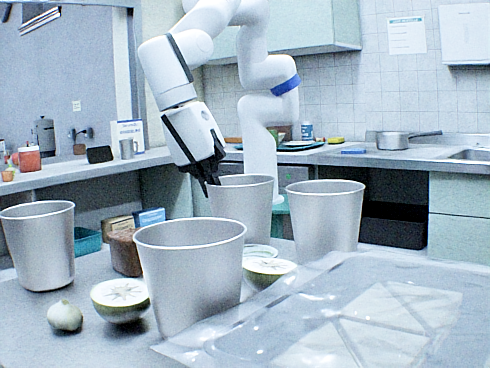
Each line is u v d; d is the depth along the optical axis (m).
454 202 1.766
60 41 4.532
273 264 0.669
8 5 5.226
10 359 0.484
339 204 0.710
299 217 0.740
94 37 4.114
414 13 2.266
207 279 0.496
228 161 2.537
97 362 0.490
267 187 0.845
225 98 3.208
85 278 0.763
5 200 2.161
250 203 0.832
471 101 2.164
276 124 1.340
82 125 4.455
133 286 0.605
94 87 4.222
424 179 2.398
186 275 0.490
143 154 2.615
